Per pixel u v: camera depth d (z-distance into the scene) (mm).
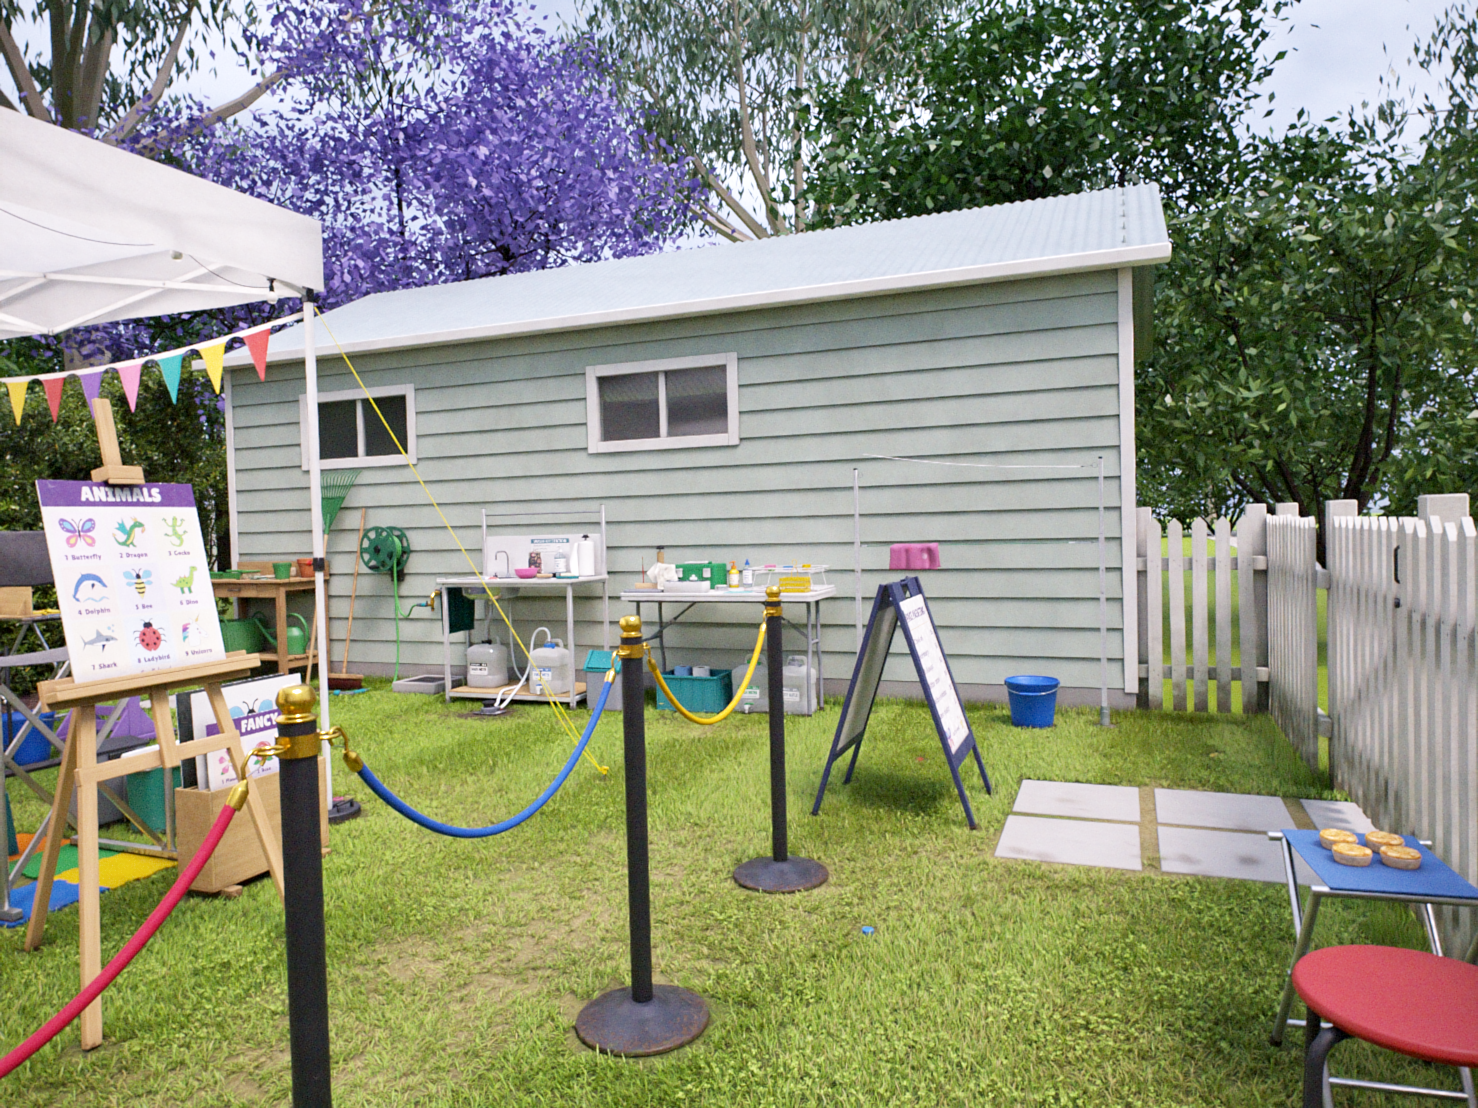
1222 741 4564
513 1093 1905
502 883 3037
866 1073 1931
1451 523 2187
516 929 2651
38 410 7303
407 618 7008
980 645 5499
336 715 5836
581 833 3511
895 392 5625
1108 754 4418
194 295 4004
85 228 3956
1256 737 4609
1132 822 3465
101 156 2940
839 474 5770
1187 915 2607
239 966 2501
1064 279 5264
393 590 7035
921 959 2399
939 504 5555
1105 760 4261
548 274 8245
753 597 5373
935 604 5590
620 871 3112
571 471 6445
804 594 5261
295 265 3624
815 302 5745
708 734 5103
